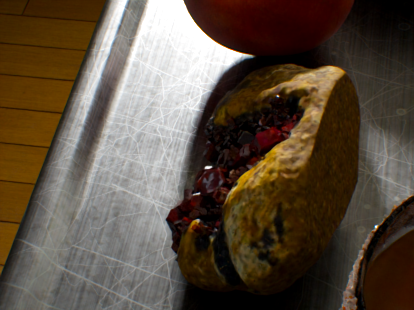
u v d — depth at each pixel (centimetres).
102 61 44.0
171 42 45.6
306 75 36.2
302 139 33.4
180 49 45.3
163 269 37.1
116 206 39.2
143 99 43.2
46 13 183.7
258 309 35.8
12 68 173.9
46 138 162.4
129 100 43.2
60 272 37.1
